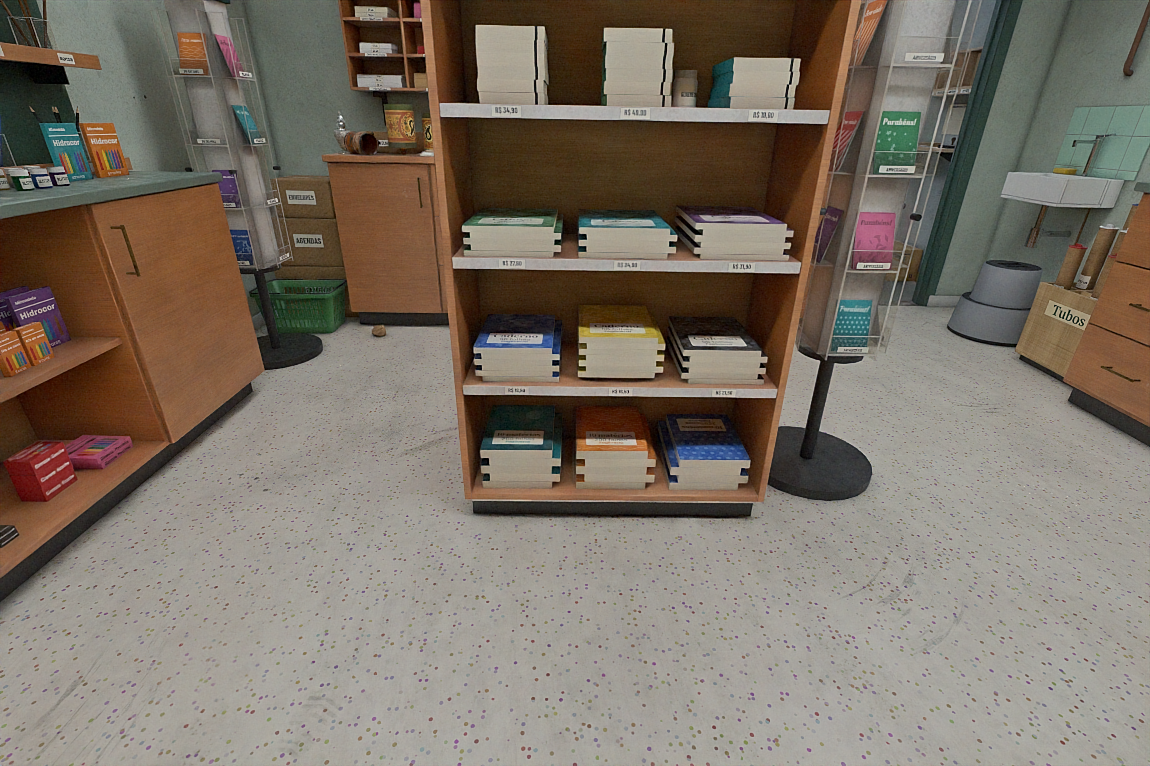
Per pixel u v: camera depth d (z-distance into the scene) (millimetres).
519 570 1473
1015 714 1134
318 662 1215
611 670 1209
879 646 1277
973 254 3572
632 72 1178
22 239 1536
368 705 1128
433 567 1478
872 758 1050
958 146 3357
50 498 1534
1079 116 2924
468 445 1538
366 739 1066
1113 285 2181
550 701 1142
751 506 1678
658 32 1147
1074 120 2954
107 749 1042
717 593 1413
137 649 1237
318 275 3196
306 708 1120
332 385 2470
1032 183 2876
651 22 1378
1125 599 1417
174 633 1277
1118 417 2225
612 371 1458
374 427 2141
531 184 1540
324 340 2965
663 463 1696
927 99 1400
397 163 2785
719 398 1831
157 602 1357
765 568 1495
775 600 1395
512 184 1539
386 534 1592
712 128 1482
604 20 1376
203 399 1978
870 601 1397
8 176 1511
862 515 1706
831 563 1516
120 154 1873
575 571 1474
